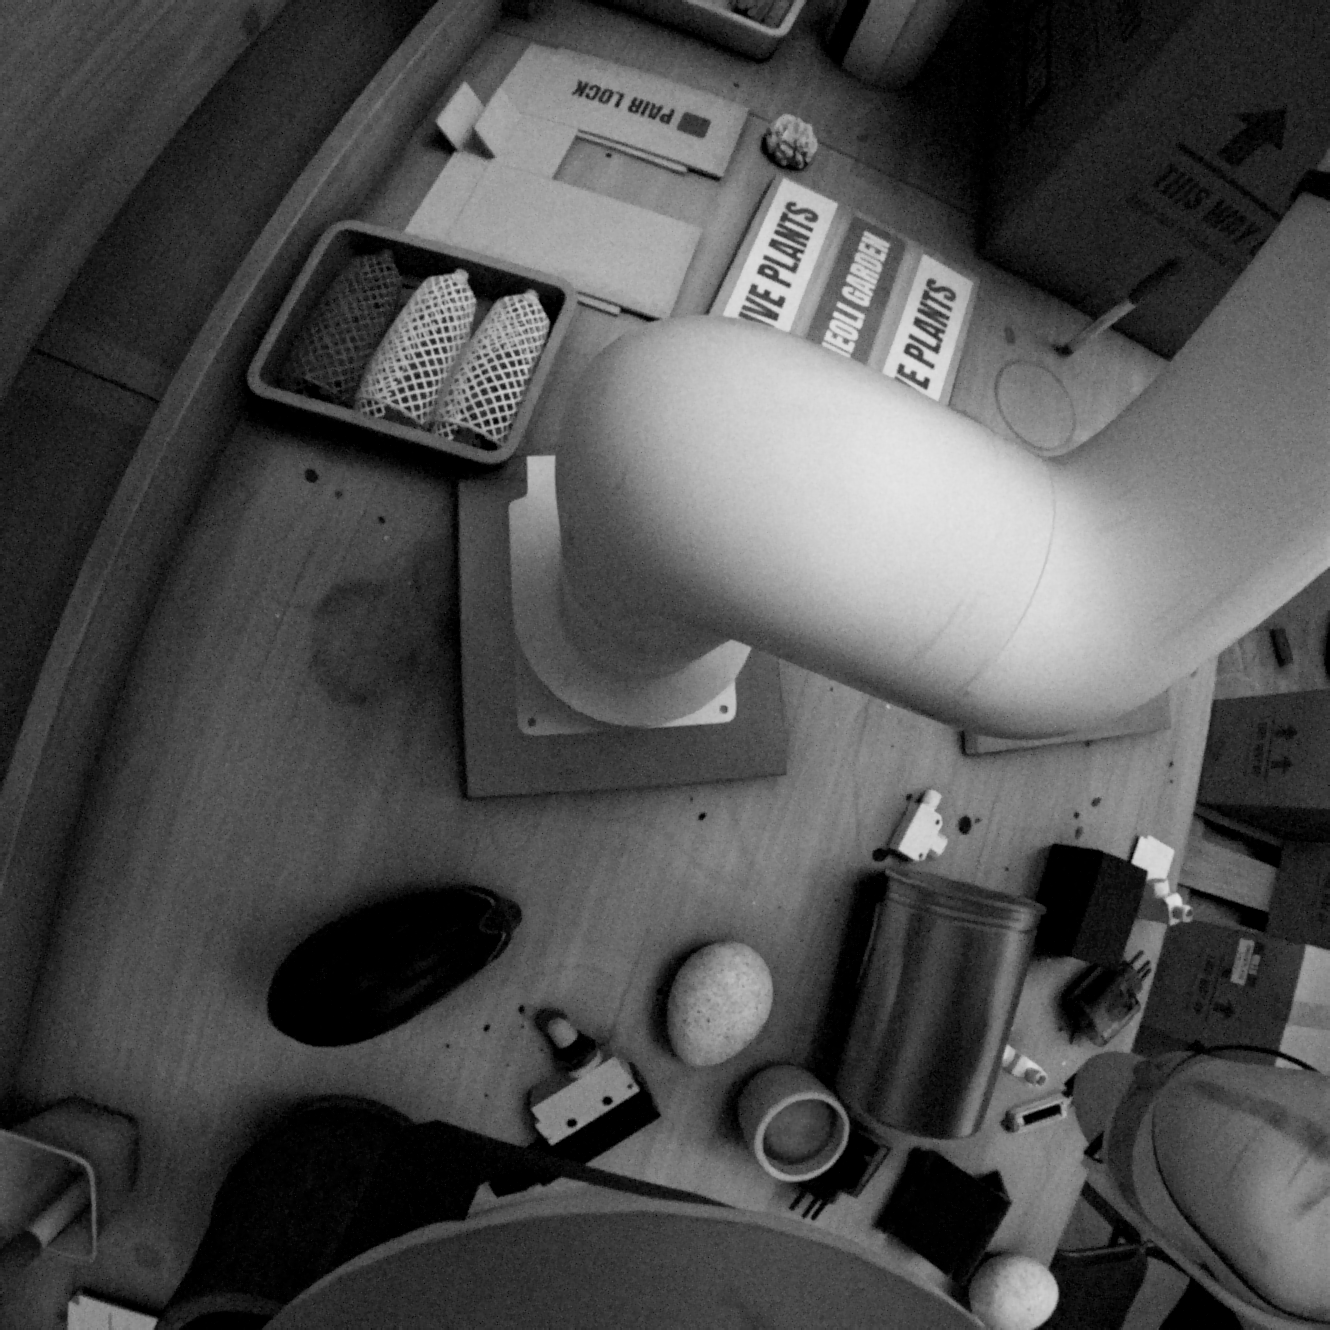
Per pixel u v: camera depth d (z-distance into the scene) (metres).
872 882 0.441
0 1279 0.212
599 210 0.459
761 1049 0.416
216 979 0.364
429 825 0.399
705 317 0.151
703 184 0.486
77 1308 0.297
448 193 0.445
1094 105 0.366
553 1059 0.394
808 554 0.146
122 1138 0.318
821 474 0.140
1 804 0.300
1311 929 1.289
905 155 0.527
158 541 0.365
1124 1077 0.254
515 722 0.399
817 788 0.442
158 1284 0.324
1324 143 0.302
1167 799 0.492
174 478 0.359
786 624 0.159
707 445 0.139
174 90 0.270
